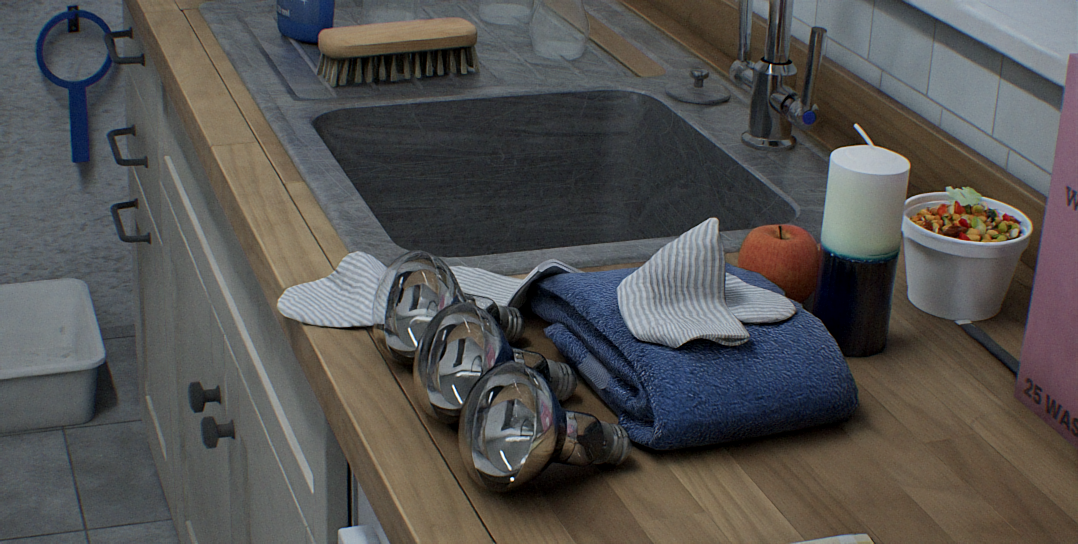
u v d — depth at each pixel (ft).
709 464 3.631
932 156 5.081
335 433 3.907
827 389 3.742
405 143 5.711
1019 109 4.705
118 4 9.926
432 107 5.699
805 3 5.806
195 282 6.282
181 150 6.475
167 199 6.838
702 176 5.545
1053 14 4.766
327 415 3.969
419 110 5.687
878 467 3.648
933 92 5.118
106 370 10.219
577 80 6.003
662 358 3.680
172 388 7.296
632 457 3.644
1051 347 3.805
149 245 7.575
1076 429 3.743
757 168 5.237
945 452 3.718
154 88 6.916
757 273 4.155
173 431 7.434
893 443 3.746
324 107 5.562
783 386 3.705
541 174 5.924
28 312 10.307
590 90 5.875
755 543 3.360
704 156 5.524
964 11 4.769
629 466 3.609
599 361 3.874
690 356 3.690
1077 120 3.625
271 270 4.447
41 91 9.974
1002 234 4.260
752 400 3.669
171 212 6.743
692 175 5.614
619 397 3.767
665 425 3.606
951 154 4.982
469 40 5.935
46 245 10.379
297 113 5.496
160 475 8.150
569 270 4.200
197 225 6.196
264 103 5.558
